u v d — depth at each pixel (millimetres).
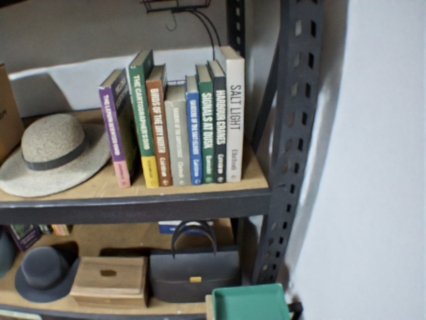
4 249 992
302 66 392
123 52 965
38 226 1156
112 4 869
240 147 528
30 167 648
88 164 678
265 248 616
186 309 841
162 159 542
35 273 884
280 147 471
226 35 927
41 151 625
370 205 352
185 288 804
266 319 573
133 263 900
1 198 589
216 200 538
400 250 280
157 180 571
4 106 769
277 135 476
